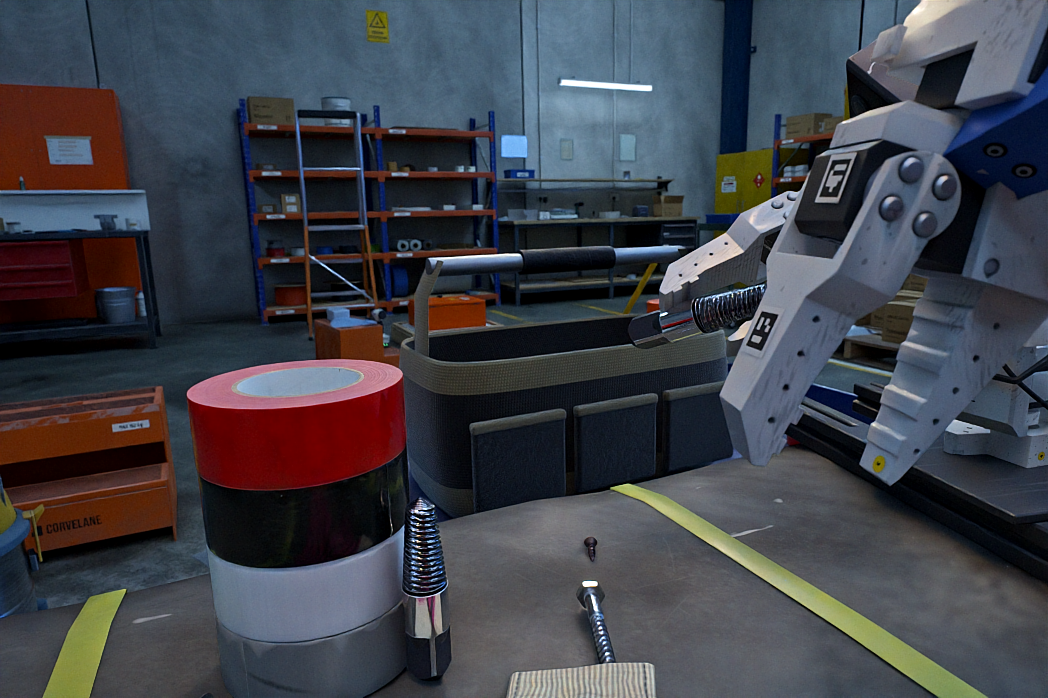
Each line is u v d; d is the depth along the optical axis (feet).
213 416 0.848
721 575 1.261
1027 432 1.431
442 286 23.581
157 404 7.053
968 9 0.566
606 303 23.997
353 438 0.879
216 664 1.027
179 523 7.239
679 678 0.982
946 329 0.626
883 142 0.555
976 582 1.215
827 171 0.612
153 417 7.057
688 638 1.070
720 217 18.198
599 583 1.234
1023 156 0.523
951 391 0.620
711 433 2.777
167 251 20.918
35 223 17.491
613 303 23.960
